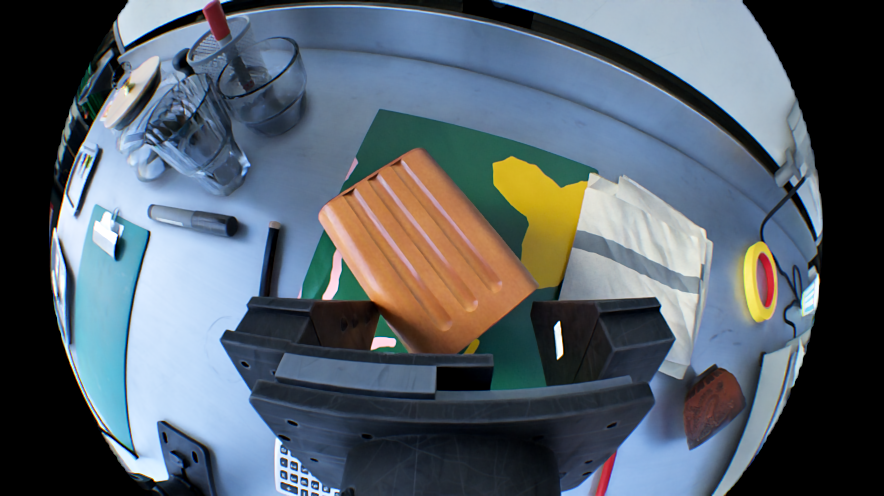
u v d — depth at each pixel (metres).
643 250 0.255
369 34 0.319
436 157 0.291
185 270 0.248
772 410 0.121
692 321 0.221
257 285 0.248
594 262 0.252
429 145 0.296
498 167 0.290
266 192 0.277
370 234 0.180
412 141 0.297
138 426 0.177
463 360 0.076
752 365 0.220
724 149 0.271
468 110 0.314
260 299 0.099
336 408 0.064
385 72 0.331
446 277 0.174
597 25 0.239
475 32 0.286
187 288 0.242
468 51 0.313
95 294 0.221
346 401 0.065
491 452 0.059
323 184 0.281
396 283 0.171
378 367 0.075
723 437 0.190
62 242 0.238
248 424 0.206
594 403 0.061
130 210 0.267
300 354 0.077
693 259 0.248
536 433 0.063
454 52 0.319
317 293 0.247
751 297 0.240
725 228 0.283
